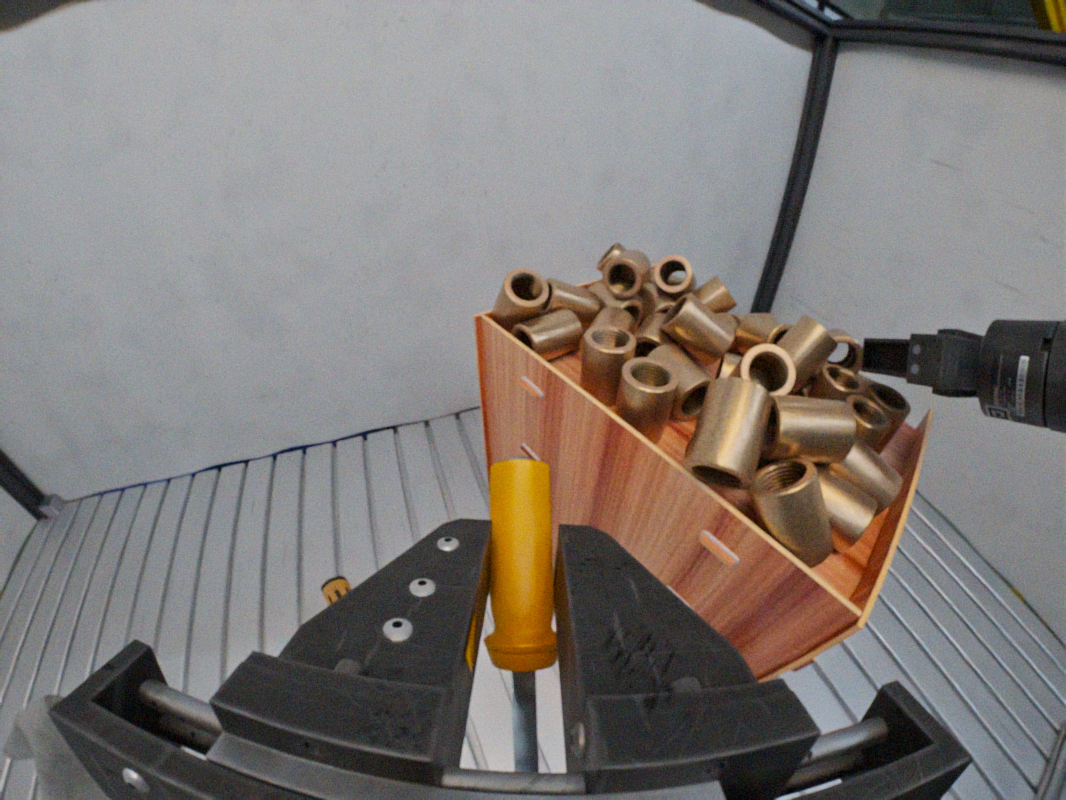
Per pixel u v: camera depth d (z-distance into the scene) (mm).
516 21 324
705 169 520
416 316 496
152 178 269
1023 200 262
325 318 453
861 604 133
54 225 233
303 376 481
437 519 464
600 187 482
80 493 402
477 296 519
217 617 325
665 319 289
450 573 89
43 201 215
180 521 418
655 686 57
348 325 471
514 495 125
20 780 124
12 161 176
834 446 165
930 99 325
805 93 482
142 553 363
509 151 418
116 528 381
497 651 103
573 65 371
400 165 378
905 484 192
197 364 403
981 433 376
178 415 430
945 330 151
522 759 93
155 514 414
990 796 152
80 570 317
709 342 266
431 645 64
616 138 447
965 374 135
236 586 359
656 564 238
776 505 153
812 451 169
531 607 109
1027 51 181
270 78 273
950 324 400
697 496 188
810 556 150
